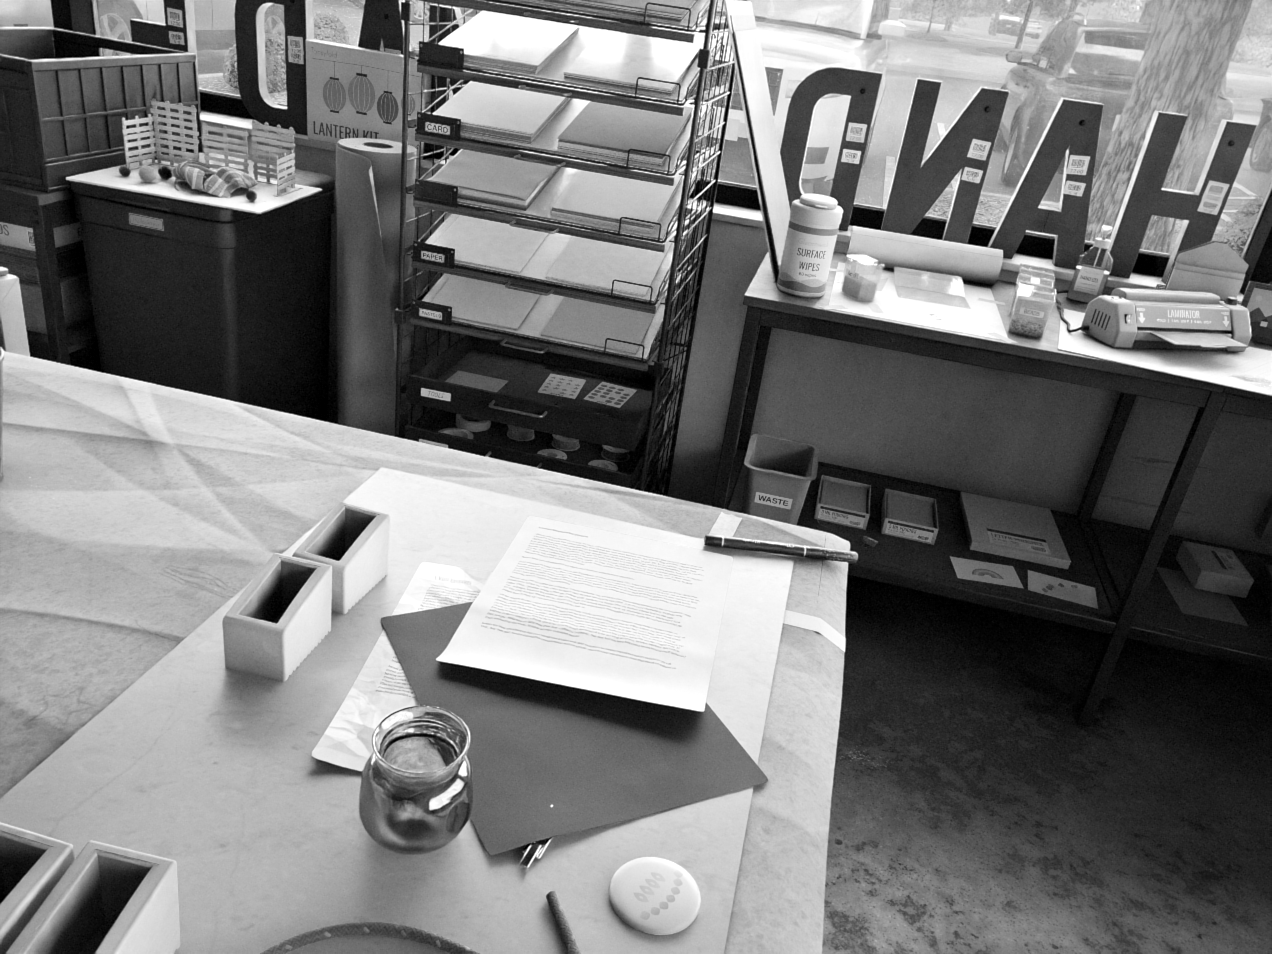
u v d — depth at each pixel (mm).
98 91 2415
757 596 977
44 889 535
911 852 1952
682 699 813
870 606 2735
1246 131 2372
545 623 885
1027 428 2723
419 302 2375
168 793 668
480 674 814
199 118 2787
